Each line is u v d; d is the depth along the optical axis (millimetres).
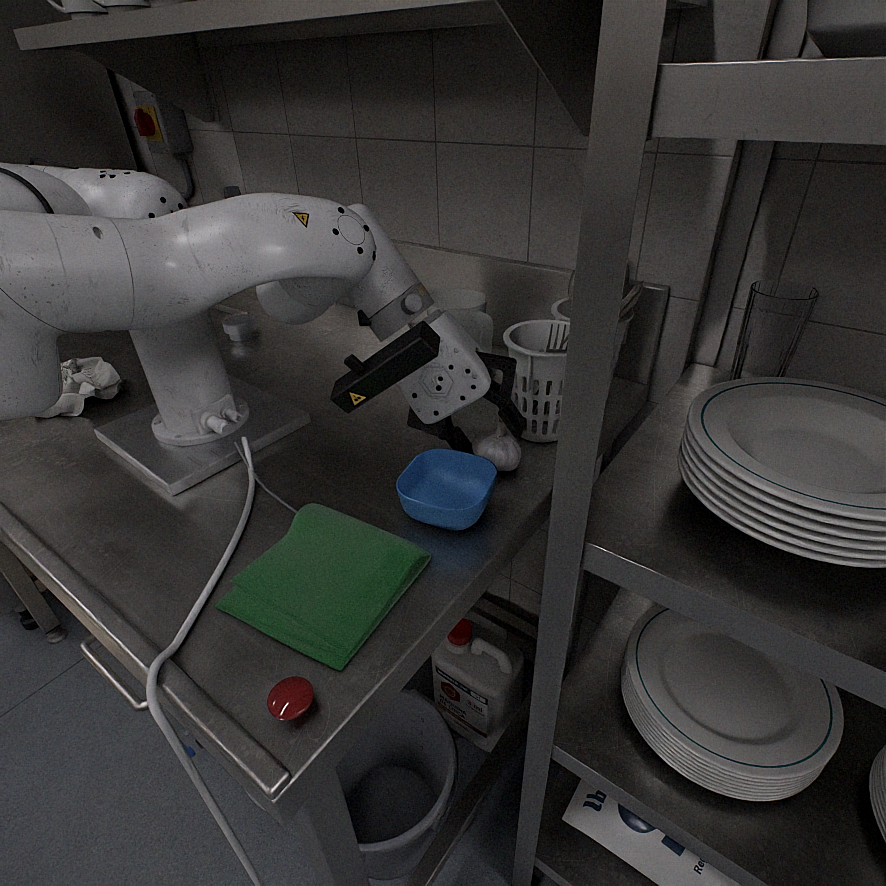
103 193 567
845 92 262
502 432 655
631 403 808
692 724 653
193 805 1172
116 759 1256
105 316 404
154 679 438
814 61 264
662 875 840
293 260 444
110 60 992
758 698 688
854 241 633
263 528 604
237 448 689
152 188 574
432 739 1099
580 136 756
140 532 604
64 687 1409
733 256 704
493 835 1110
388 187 990
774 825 625
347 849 571
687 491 558
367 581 519
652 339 807
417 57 842
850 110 264
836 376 708
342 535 562
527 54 747
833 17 315
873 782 631
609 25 301
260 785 375
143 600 525
